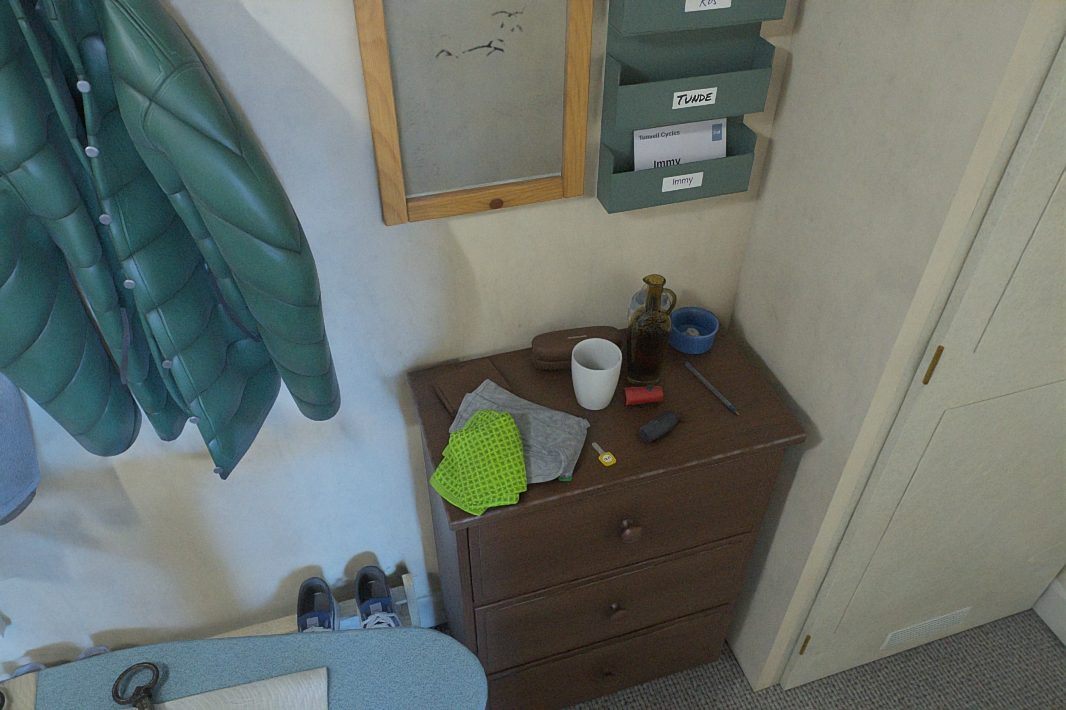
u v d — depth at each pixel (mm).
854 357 1224
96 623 1589
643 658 1674
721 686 1840
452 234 1259
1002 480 1456
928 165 1001
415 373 1385
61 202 863
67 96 852
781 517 1544
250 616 1728
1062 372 1279
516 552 1276
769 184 1357
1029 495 1535
